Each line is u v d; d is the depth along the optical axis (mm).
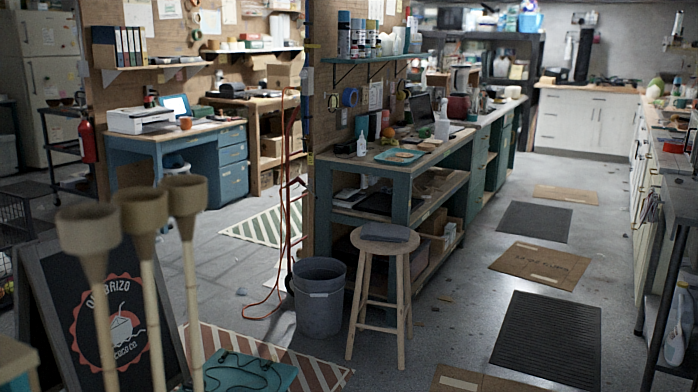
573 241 4030
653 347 2120
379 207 2811
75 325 1673
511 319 2905
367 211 2790
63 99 4365
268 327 2781
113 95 4061
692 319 2195
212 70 5002
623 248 3920
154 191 1105
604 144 6507
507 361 2533
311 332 2677
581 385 2372
